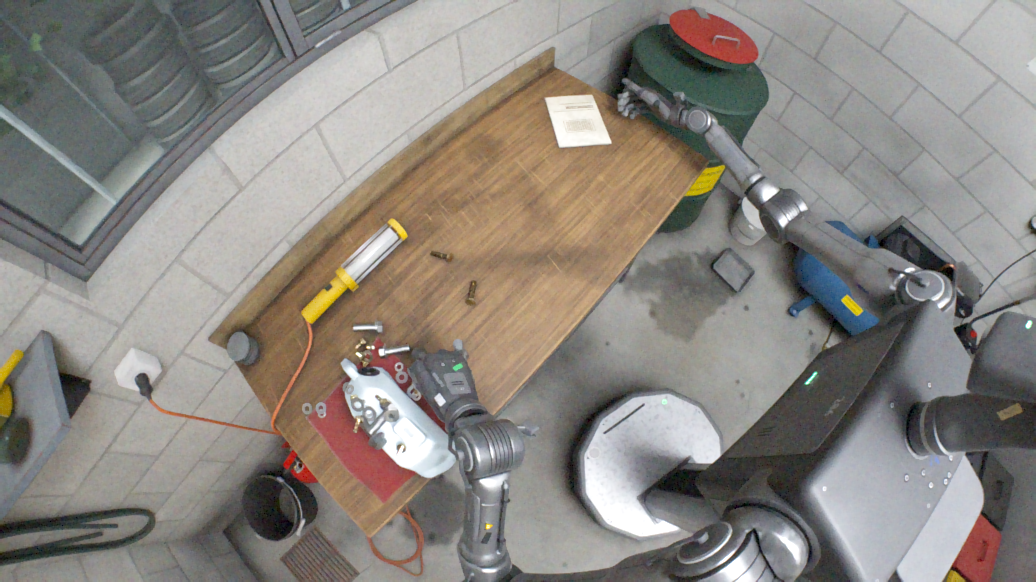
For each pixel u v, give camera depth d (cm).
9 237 32.6
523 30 101.4
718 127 89.8
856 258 57.1
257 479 130.0
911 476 26.9
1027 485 88.3
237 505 137.7
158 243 55.8
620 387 169.5
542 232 98.3
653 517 123.0
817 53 115.1
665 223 191.2
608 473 132.0
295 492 133.3
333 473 76.2
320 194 86.9
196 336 76.4
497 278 93.8
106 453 63.1
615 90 179.4
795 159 160.9
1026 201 76.2
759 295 184.8
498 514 52.4
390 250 95.7
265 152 66.6
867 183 134.9
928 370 31.3
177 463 90.2
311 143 75.0
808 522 28.6
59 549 54.0
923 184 110.5
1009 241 88.2
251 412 112.7
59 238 41.0
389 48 73.6
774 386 166.2
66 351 45.6
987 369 17.9
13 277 32.6
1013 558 77.0
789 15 112.4
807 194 168.5
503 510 51.8
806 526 28.7
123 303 54.0
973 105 76.6
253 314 88.5
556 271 94.3
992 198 87.0
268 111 61.7
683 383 169.2
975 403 21.1
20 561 43.3
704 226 200.4
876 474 27.5
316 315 86.8
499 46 99.5
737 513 34.7
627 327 179.9
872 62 98.8
